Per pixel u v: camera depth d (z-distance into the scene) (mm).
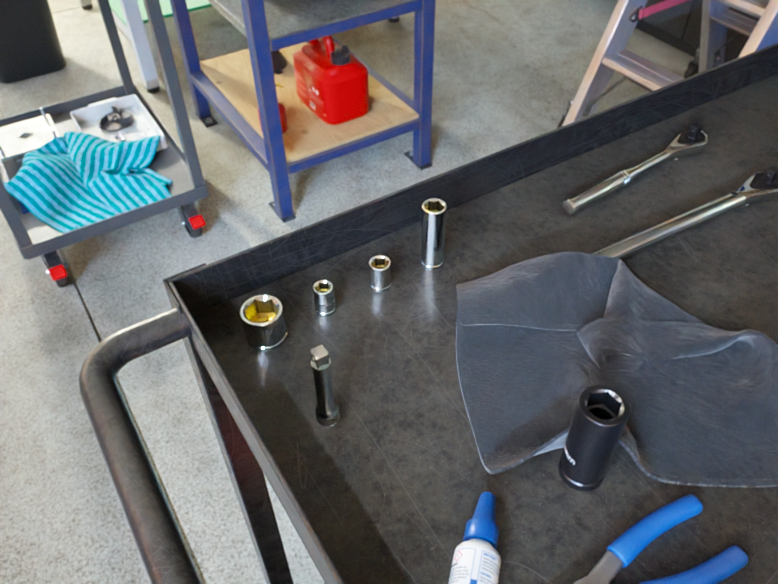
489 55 2611
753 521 445
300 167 1859
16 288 1764
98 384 482
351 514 452
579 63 2560
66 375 1566
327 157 1888
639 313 552
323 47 1944
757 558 428
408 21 2824
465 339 541
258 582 1235
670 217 659
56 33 2489
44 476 1388
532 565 427
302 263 608
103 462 1408
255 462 762
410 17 2850
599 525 444
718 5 2154
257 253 572
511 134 2234
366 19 1691
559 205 674
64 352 1614
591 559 429
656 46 2647
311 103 1962
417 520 448
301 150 1862
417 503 457
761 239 636
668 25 2543
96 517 1325
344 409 509
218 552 1274
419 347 550
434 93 2420
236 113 2020
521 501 457
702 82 772
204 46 2689
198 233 1851
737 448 480
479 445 484
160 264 1821
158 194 1773
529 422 497
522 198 682
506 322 542
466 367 532
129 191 1782
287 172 1846
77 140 1880
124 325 1671
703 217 636
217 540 1290
